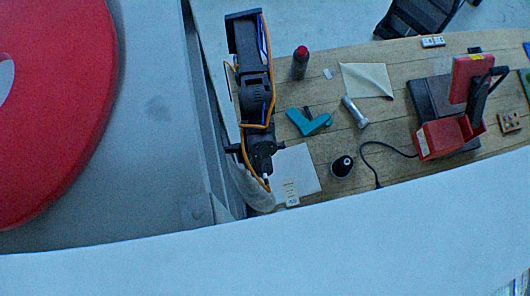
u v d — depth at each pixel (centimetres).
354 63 139.6
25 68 35.7
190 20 66.9
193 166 35.6
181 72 38.1
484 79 95.9
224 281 14.1
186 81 37.8
